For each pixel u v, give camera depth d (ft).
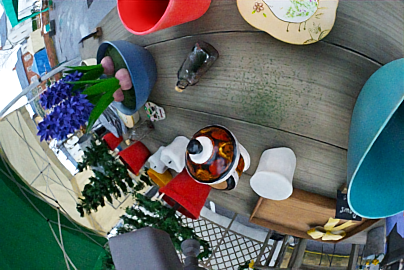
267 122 0.709
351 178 0.210
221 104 0.809
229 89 0.721
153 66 0.827
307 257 6.277
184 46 0.686
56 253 2.009
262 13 0.318
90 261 3.738
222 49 0.598
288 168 0.627
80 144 4.495
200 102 0.886
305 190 0.815
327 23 0.219
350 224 0.636
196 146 0.713
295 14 0.259
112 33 0.885
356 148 0.207
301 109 0.558
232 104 0.769
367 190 0.265
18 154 3.658
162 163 1.419
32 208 2.226
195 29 0.589
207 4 0.443
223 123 0.890
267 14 0.312
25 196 1.963
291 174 0.625
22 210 1.547
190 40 0.645
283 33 0.333
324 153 0.591
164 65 0.846
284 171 0.611
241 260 5.424
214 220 7.663
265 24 0.345
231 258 5.617
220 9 0.464
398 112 0.172
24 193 1.944
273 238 4.965
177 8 0.320
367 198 0.247
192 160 0.788
